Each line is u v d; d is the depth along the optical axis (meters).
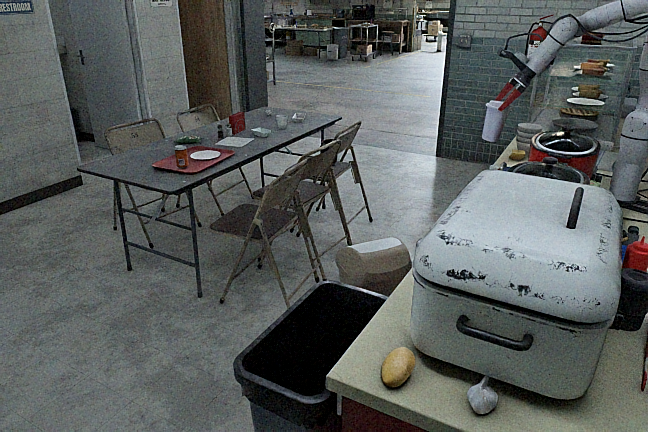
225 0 5.806
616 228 1.035
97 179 4.702
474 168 4.959
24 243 3.509
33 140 4.074
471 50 4.737
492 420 0.913
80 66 5.325
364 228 3.718
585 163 1.811
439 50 14.440
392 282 2.309
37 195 4.201
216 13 5.888
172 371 2.325
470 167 4.987
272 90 8.838
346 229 3.301
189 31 6.215
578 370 0.884
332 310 1.653
